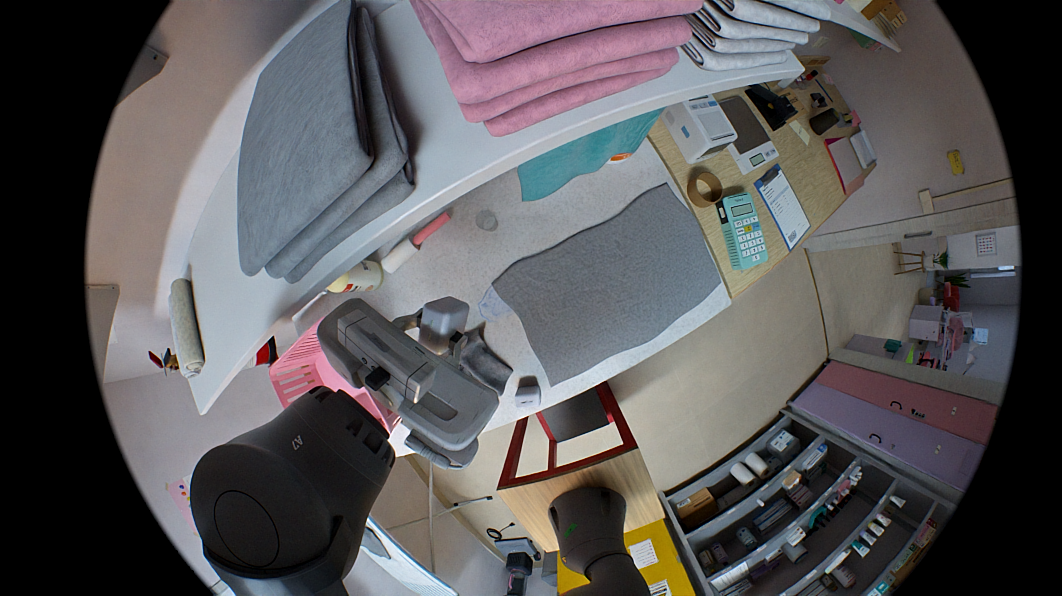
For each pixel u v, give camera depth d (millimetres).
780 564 480
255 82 116
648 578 744
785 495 910
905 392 500
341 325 165
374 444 142
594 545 394
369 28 128
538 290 604
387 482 1126
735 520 919
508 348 604
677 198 604
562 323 600
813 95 598
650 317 596
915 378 478
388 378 162
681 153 612
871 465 467
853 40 338
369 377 150
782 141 609
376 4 147
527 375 601
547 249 610
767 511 888
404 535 912
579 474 592
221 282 154
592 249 604
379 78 120
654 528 1121
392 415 447
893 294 1429
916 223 444
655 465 1455
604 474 591
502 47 82
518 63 96
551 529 585
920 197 372
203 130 89
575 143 253
